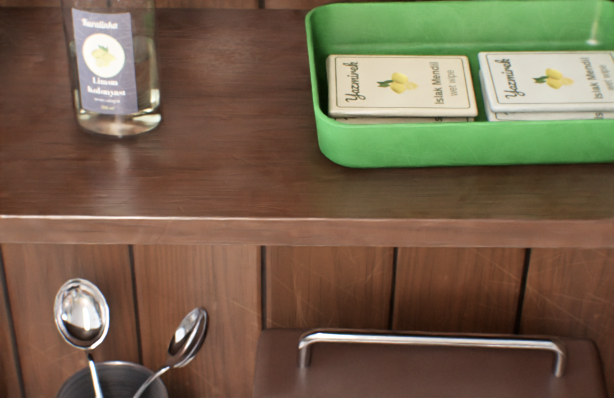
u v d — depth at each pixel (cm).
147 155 76.4
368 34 83.9
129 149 76.8
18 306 105.8
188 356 99.5
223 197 73.5
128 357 109.3
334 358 96.2
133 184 74.4
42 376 110.7
